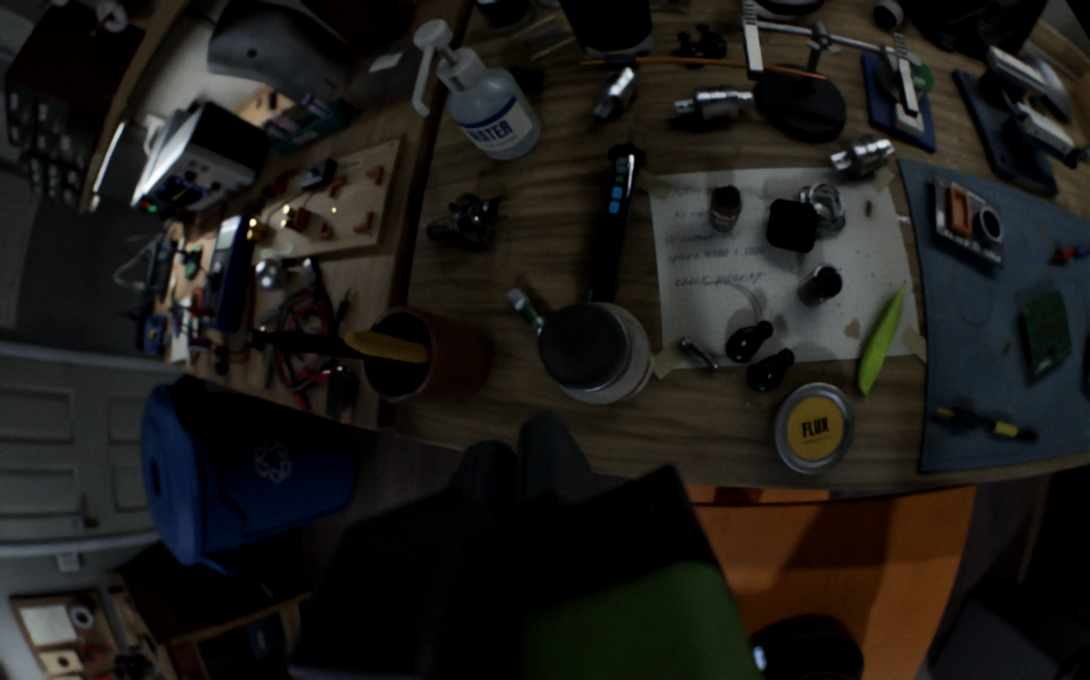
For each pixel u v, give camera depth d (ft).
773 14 0.733
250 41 1.019
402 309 0.795
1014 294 0.456
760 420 0.748
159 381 4.019
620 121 0.936
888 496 0.897
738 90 0.819
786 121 0.731
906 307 0.624
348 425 4.582
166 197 1.618
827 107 0.673
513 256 1.004
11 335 1.572
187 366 1.661
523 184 1.019
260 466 3.119
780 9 0.686
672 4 0.893
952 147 0.550
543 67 1.048
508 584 0.181
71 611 1.591
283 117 1.292
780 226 0.712
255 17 0.965
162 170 1.309
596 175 0.945
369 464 4.396
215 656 3.907
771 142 0.781
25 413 1.766
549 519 0.238
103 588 2.367
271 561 4.267
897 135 0.629
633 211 0.901
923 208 0.600
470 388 0.930
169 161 1.253
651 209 0.882
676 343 0.832
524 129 0.935
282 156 1.568
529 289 0.978
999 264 0.461
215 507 2.491
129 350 3.512
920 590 0.745
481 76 0.770
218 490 2.589
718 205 0.716
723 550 1.099
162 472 2.325
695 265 0.832
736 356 0.742
